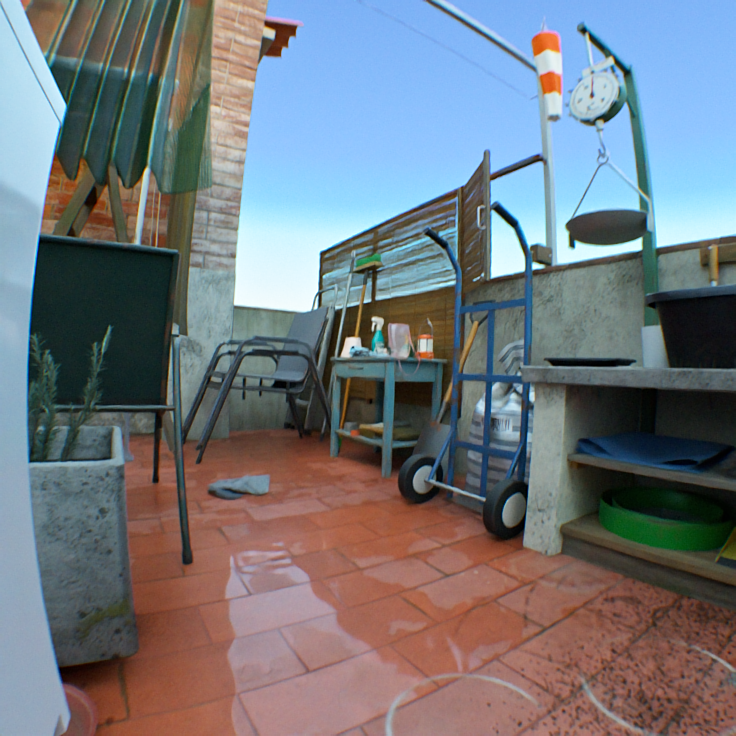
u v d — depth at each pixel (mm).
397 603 852
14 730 127
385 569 1016
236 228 2816
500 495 1179
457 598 873
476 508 1500
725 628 658
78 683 507
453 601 860
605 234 1104
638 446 1124
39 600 189
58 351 964
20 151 157
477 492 1613
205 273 2711
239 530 1225
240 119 2790
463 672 620
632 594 845
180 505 1018
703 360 816
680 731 427
